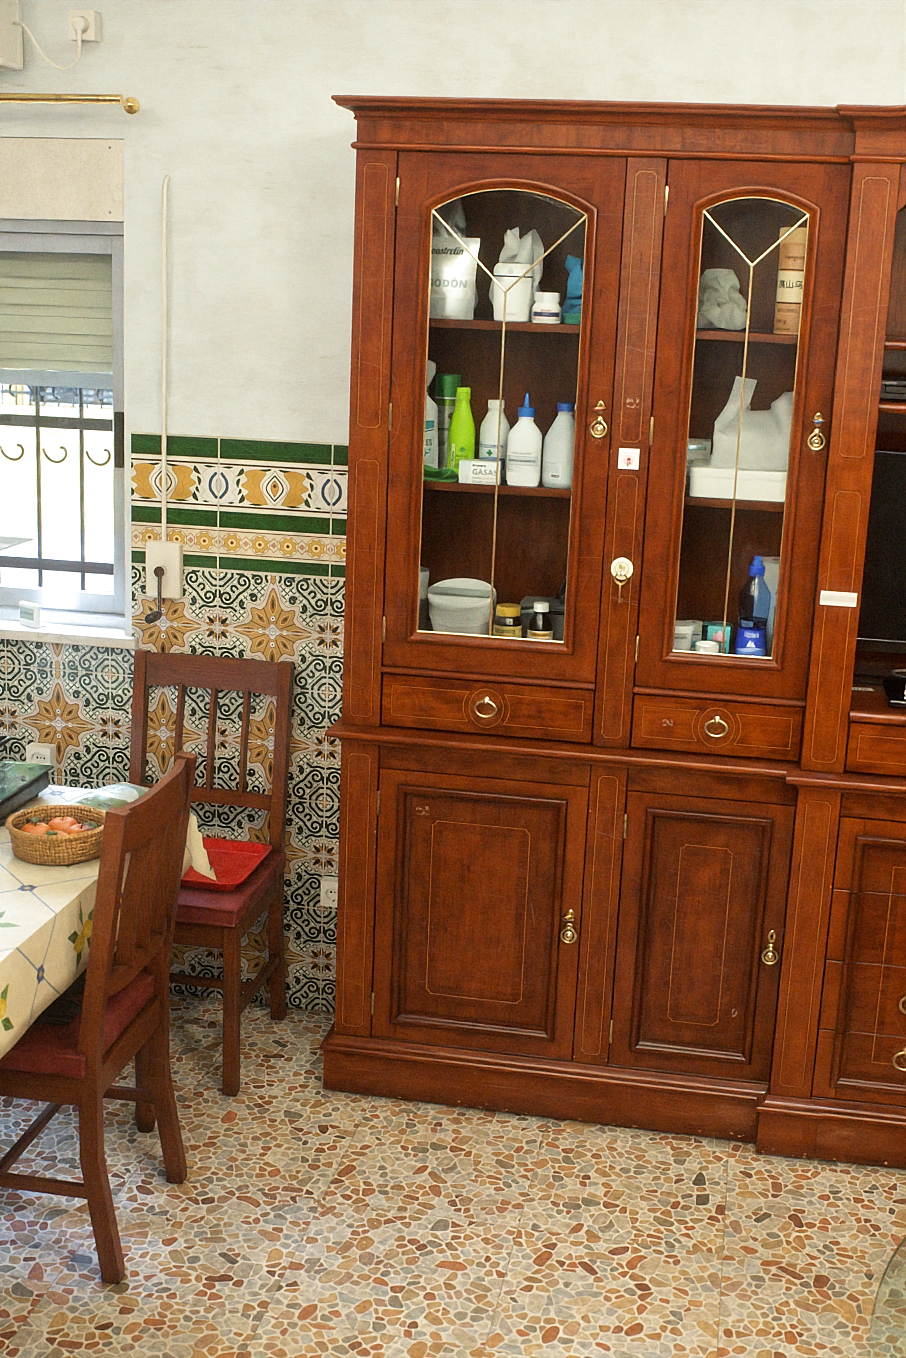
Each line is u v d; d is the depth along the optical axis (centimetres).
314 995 428.2
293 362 393.0
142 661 409.5
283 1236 326.9
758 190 325.8
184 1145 359.7
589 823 362.0
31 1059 299.1
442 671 360.5
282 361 393.4
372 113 336.2
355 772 369.5
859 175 317.9
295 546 402.1
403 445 351.4
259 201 385.9
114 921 292.8
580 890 366.3
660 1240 330.7
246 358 394.9
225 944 373.6
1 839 324.3
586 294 337.2
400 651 361.7
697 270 332.4
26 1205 333.6
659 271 333.3
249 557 404.9
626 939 366.9
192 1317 299.8
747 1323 304.5
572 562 349.6
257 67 379.1
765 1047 366.5
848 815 346.8
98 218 395.1
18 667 423.0
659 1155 363.6
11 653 422.5
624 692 354.0
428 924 375.5
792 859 350.8
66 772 427.1
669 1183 352.2
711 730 352.8
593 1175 354.3
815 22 354.9
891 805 344.7
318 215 384.1
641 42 362.5
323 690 409.0
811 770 345.8
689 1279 317.7
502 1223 334.7
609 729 356.5
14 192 397.5
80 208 395.4
